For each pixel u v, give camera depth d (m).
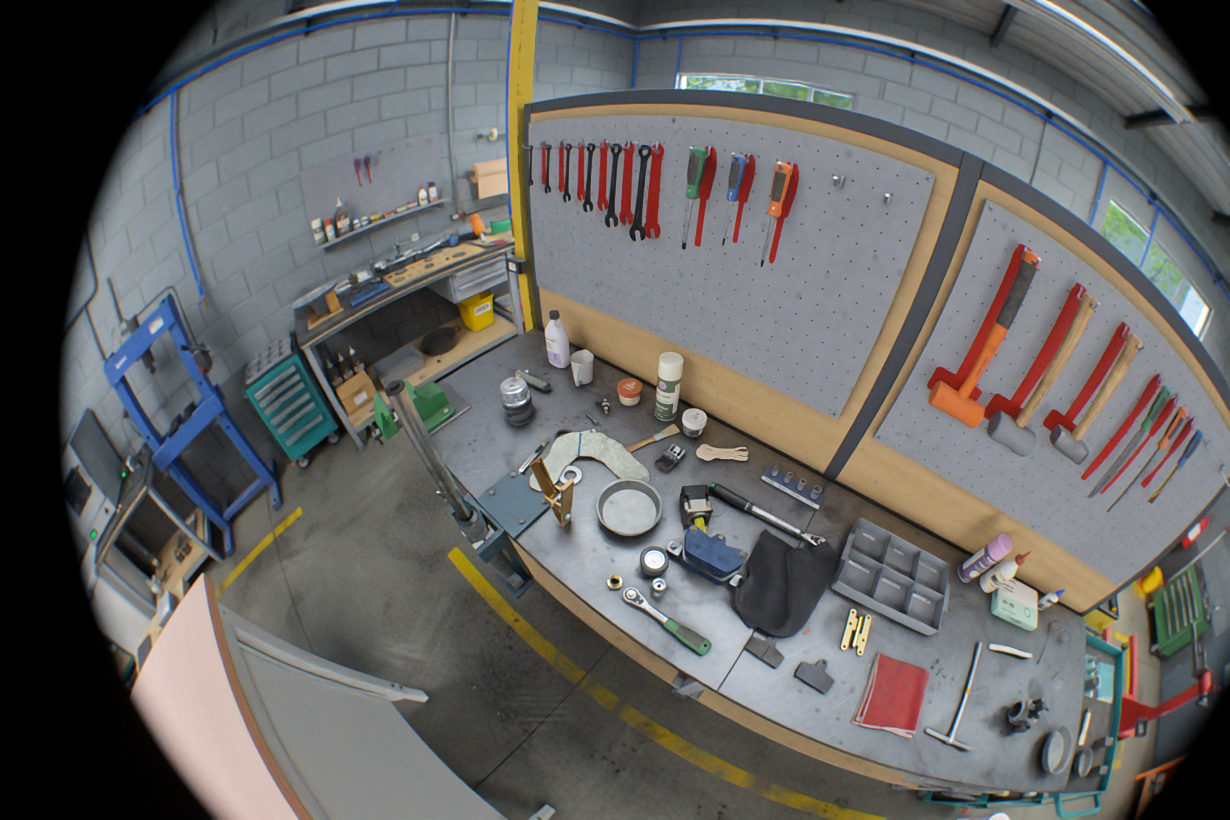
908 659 0.548
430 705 0.906
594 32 2.062
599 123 0.699
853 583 0.692
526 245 1.146
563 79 2.224
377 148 1.391
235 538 0.999
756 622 0.612
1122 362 0.271
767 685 0.531
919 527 0.823
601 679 1.167
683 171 0.676
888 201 0.486
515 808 0.667
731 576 0.679
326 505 1.446
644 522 0.770
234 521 1.070
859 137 0.464
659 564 0.676
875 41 1.473
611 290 0.997
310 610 0.982
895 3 1.140
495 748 0.852
